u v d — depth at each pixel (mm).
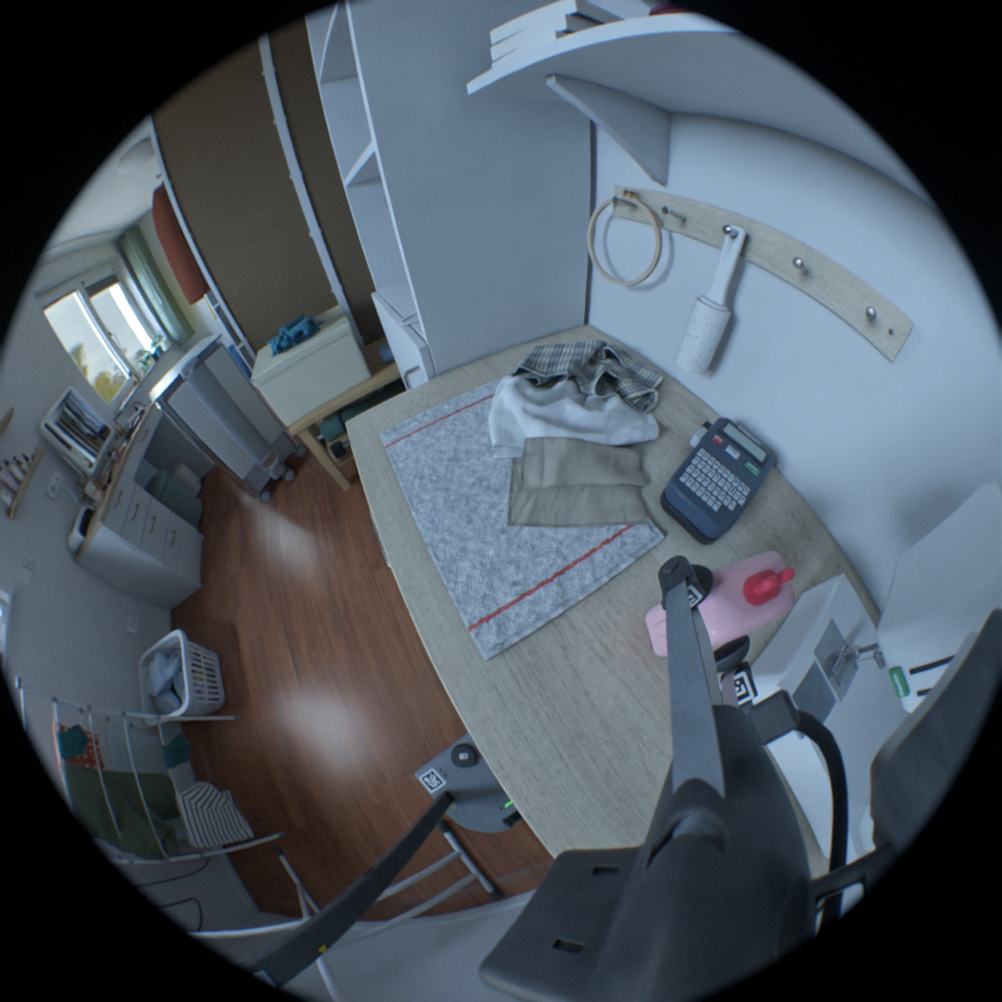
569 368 427
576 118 204
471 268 389
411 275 355
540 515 345
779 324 244
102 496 571
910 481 138
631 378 438
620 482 350
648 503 346
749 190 150
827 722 122
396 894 447
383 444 438
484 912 394
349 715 853
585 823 177
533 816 187
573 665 263
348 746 790
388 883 203
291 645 994
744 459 312
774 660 190
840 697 129
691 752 51
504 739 232
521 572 313
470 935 284
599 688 248
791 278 183
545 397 405
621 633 273
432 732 824
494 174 269
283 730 802
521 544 330
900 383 117
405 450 420
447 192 271
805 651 164
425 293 389
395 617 1044
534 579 308
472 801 585
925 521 121
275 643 997
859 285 107
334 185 624
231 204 433
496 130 206
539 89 127
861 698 117
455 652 279
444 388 495
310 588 1124
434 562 327
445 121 175
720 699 81
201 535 1308
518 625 285
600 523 332
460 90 135
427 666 946
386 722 843
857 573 248
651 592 291
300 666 948
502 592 304
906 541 155
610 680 251
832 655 153
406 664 952
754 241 193
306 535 1265
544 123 208
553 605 292
